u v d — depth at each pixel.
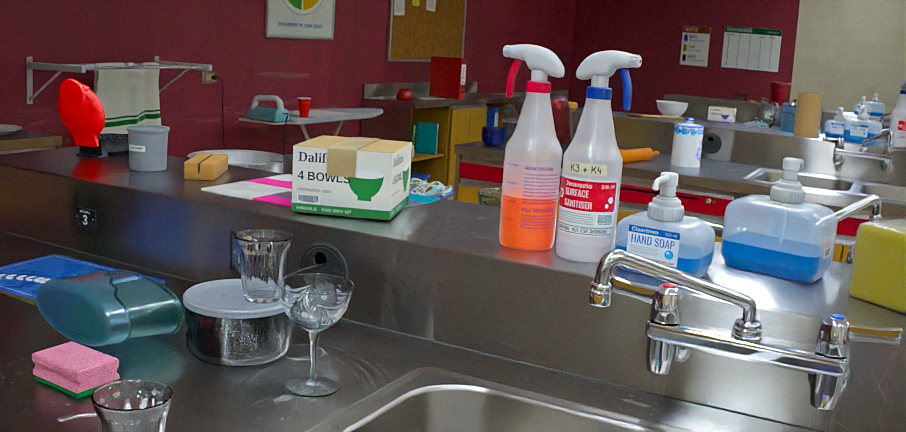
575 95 9.991
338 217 1.456
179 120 4.806
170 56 4.671
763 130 3.972
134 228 1.600
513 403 1.132
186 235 1.537
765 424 1.085
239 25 5.112
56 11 3.976
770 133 3.831
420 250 1.311
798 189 1.249
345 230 1.371
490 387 1.156
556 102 3.727
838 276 1.267
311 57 5.768
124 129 4.233
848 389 1.046
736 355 1.027
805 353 0.989
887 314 1.080
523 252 1.295
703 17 9.180
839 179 3.577
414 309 1.331
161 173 1.773
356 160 1.429
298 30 5.587
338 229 1.377
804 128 3.759
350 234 1.367
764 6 8.863
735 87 9.130
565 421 1.100
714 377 1.126
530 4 8.733
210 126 5.032
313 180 1.446
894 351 1.014
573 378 1.210
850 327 0.971
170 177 1.732
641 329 1.165
